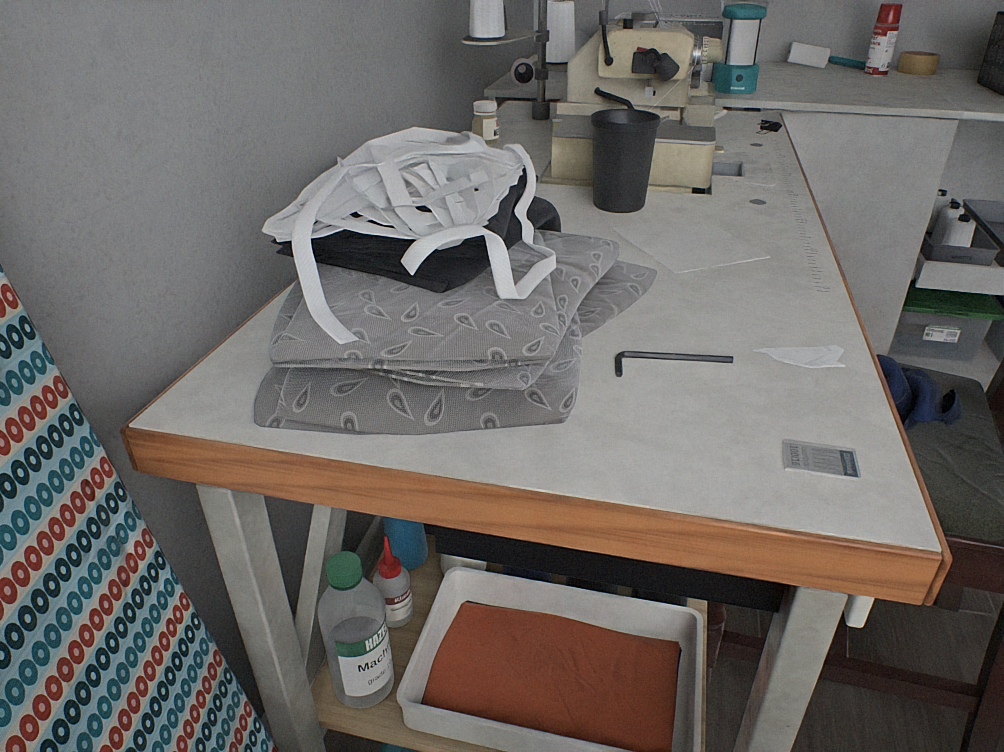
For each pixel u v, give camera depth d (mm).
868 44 1982
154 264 695
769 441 497
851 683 1036
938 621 1313
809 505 441
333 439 504
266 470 501
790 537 422
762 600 515
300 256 519
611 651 838
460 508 475
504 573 921
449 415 503
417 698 793
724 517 433
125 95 630
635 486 459
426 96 1360
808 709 1169
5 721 357
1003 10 1863
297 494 506
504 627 869
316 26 935
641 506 444
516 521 468
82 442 455
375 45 1115
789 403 536
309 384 523
